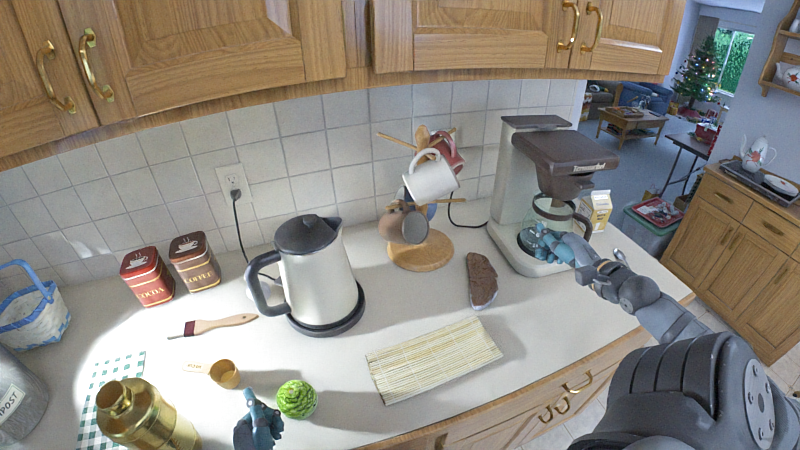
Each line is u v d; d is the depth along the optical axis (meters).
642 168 3.308
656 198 2.188
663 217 1.945
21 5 0.221
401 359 0.600
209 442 0.451
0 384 0.352
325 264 0.575
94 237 0.694
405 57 0.439
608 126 3.812
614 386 0.178
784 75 1.113
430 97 0.818
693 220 1.668
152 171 0.673
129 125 0.371
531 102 0.924
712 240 1.556
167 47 0.328
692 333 0.325
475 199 1.073
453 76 0.500
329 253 0.574
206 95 0.376
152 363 0.567
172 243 0.707
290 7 0.357
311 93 0.445
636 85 4.519
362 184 0.902
